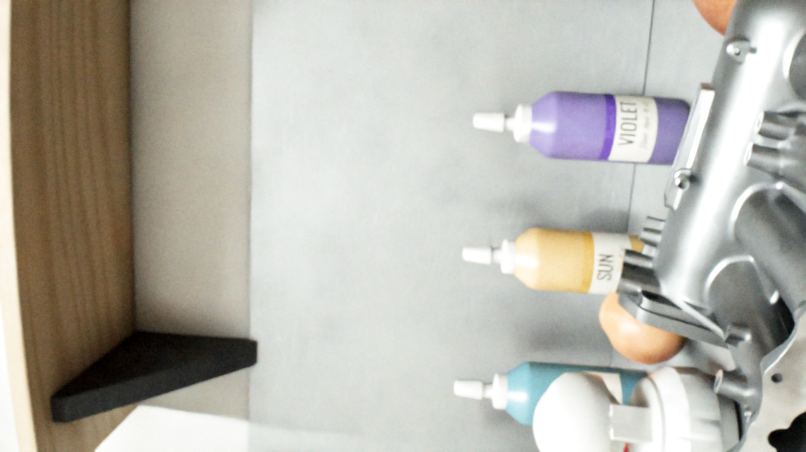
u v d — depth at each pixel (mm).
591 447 384
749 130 288
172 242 685
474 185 658
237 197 674
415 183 659
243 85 652
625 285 340
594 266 543
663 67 583
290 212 669
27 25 472
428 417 706
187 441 727
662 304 327
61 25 520
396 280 679
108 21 598
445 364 694
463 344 690
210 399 716
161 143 666
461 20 629
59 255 545
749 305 291
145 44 648
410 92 643
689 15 524
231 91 654
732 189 299
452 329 687
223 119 659
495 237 667
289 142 656
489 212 663
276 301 687
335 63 640
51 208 529
